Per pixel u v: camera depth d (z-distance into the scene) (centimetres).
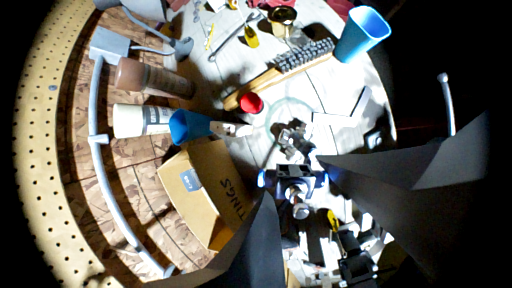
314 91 18.1
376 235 7.4
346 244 13.9
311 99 18.6
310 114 19.1
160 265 9.5
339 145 18.0
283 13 13.4
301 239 20.6
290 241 16.2
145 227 12.8
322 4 12.4
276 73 17.7
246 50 20.8
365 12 5.2
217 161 20.5
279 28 14.9
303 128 17.3
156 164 22.2
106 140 10.4
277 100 20.7
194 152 16.0
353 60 12.6
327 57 14.4
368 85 13.7
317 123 18.9
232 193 20.1
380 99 13.1
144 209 14.6
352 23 6.6
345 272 7.9
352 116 15.9
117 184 11.4
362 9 5.1
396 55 39.6
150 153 21.4
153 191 18.6
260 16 17.4
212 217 28.4
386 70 49.8
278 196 6.0
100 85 9.9
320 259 11.1
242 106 16.7
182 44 23.4
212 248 20.2
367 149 15.3
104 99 11.2
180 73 28.1
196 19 22.5
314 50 13.2
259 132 22.8
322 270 20.5
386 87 53.8
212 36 22.8
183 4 24.6
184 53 24.8
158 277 7.9
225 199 17.6
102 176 8.2
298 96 19.3
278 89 20.3
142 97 21.9
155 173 21.1
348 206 18.1
